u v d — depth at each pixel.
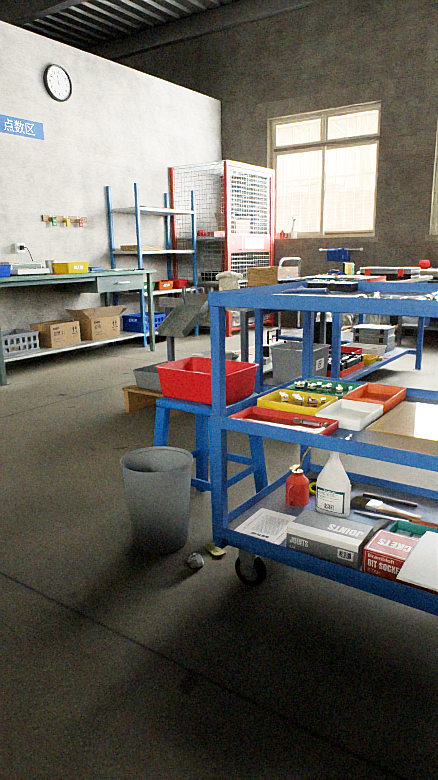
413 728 1.144
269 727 1.151
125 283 5.099
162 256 6.449
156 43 7.219
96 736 1.136
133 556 1.807
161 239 6.397
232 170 6.639
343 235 6.546
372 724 1.155
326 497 1.686
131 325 5.898
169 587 1.637
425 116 5.696
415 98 5.714
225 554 1.811
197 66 7.062
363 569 1.389
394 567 1.340
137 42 7.382
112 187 5.687
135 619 1.497
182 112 6.418
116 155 5.676
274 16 6.366
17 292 4.929
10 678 1.295
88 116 5.324
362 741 1.115
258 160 6.858
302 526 1.491
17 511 2.137
